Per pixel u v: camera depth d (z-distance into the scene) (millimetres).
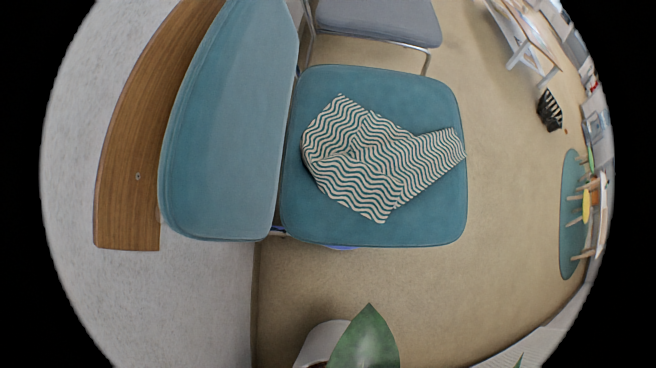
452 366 765
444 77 1159
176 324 297
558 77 1316
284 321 874
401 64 1170
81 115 108
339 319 879
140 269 233
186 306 353
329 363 369
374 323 442
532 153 1060
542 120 1115
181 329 309
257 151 341
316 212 505
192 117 198
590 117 956
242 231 301
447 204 508
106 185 164
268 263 937
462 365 757
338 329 731
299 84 584
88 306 72
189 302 369
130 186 214
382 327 433
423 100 572
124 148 196
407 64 1171
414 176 518
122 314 151
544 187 1006
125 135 194
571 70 1497
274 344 841
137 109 209
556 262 866
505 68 1220
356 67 596
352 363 377
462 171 528
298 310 889
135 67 184
